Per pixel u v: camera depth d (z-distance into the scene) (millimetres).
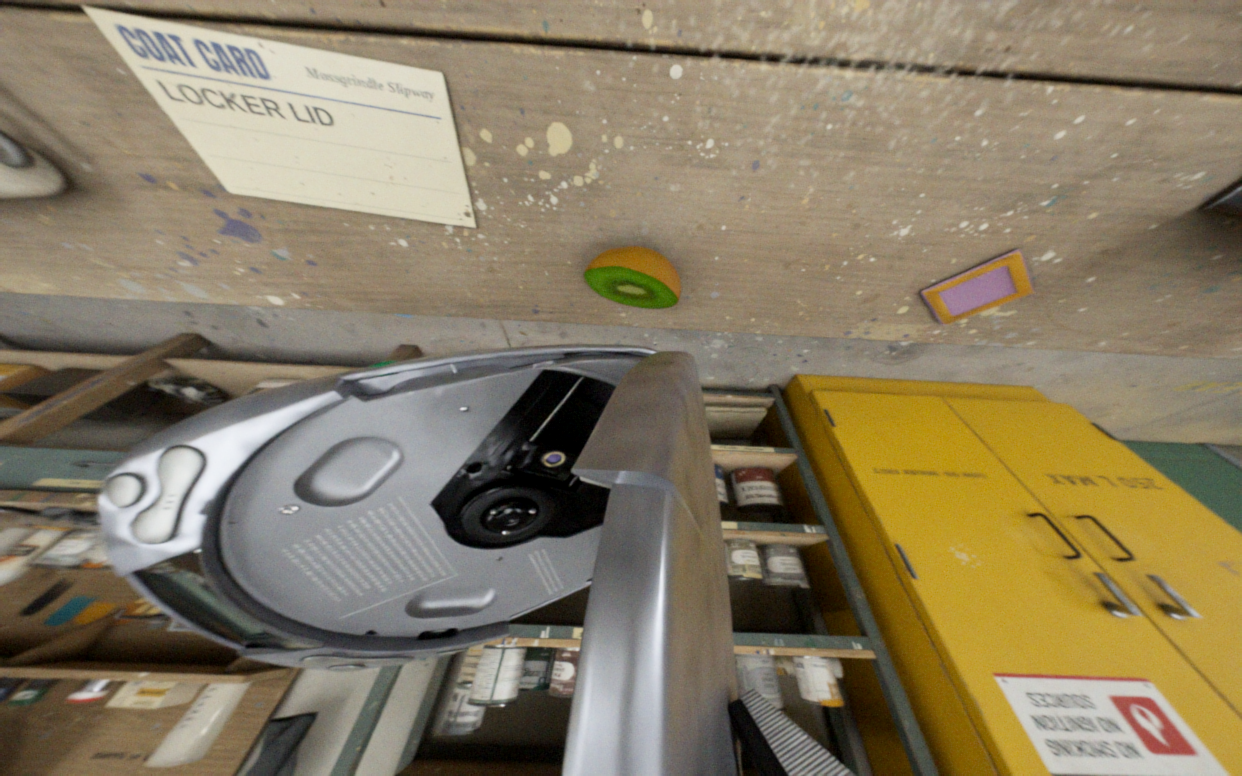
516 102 148
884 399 1402
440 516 99
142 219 199
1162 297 222
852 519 1098
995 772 645
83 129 161
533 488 105
